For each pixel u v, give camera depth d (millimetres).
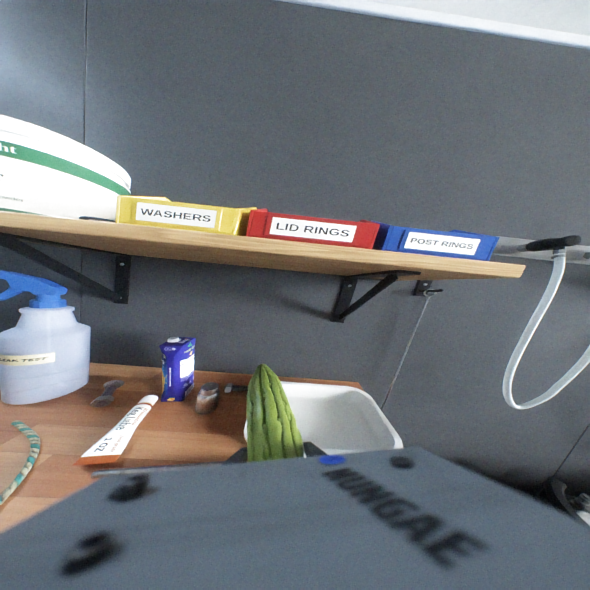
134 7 284
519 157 339
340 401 345
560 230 368
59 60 296
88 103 309
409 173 341
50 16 285
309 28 294
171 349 284
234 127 320
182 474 59
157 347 403
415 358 421
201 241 162
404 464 56
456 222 361
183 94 309
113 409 278
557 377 440
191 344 314
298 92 312
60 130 316
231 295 382
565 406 458
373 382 432
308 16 291
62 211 213
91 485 55
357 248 166
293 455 117
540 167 344
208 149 326
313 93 312
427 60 306
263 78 307
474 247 176
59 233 167
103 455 203
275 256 184
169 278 372
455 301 395
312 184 341
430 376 432
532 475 504
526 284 390
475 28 297
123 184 259
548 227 367
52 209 208
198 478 56
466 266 171
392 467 56
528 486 512
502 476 502
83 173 217
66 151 207
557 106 324
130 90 306
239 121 318
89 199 227
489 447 480
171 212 164
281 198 345
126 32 291
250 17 290
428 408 451
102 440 218
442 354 421
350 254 167
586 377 442
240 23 291
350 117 321
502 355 424
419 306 395
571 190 353
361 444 254
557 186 351
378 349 415
